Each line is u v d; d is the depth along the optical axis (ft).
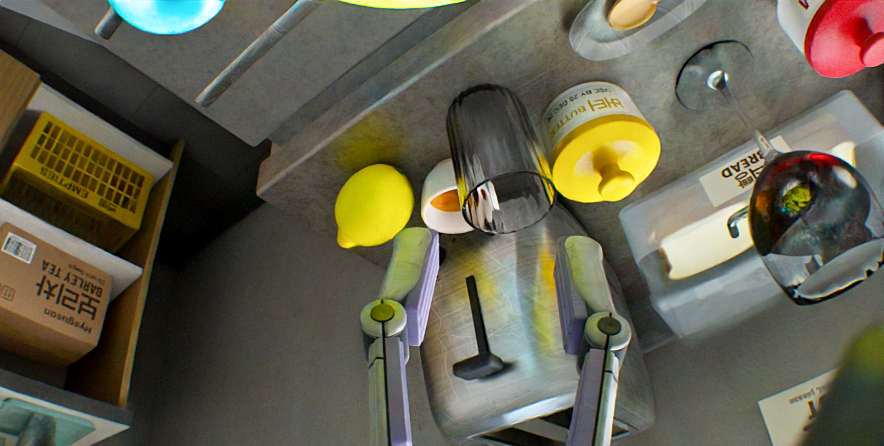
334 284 3.967
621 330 0.402
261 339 4.248
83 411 2.833
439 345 1.468
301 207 1.556
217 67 1.318
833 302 1.869
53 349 3.454
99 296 3.662
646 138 1.222
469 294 1.475
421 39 1.355
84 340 3.395
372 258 1.813
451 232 1.488
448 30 1.251
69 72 4.036
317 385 3.573
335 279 3.987
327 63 1.367
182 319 5.377
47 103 3.799
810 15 1.011
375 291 3.648
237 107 1.435
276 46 1.299
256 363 4.142
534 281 1.395
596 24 1.161
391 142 1.397
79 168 3.945
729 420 1.941
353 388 3.350
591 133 1.194
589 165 1.261
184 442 4.315
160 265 5.871
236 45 1.275
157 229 4.187
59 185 3.703
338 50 1.339
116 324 3.838
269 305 4.398
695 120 1.461
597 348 0.399
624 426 1.626
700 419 2.020
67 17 1.104
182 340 5.167
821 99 1.436
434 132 1.389
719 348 2.109
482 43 1.183
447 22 1.322
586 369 0.380
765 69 1.321
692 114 1.439
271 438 3.614
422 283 0.459
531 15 1.135
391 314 0.419
